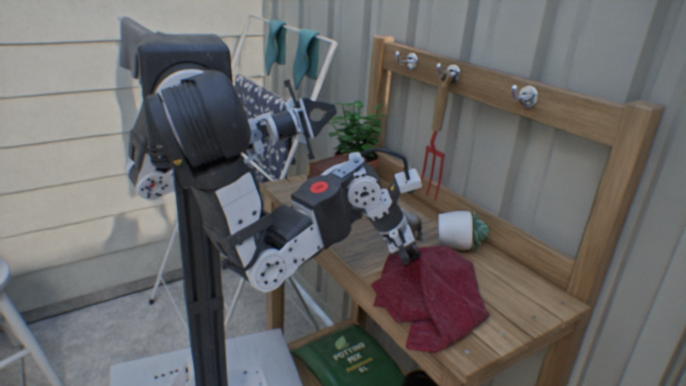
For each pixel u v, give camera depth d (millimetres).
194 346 871
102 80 1689
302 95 1798
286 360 1163
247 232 620
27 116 1613
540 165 1001
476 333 810
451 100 1172
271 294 1392
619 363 937
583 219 941
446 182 1265
